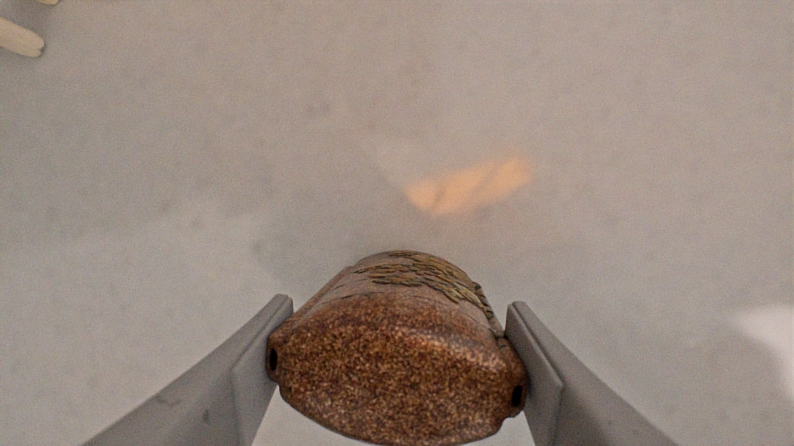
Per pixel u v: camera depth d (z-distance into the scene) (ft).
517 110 0.494
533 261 0.505
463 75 0.498
